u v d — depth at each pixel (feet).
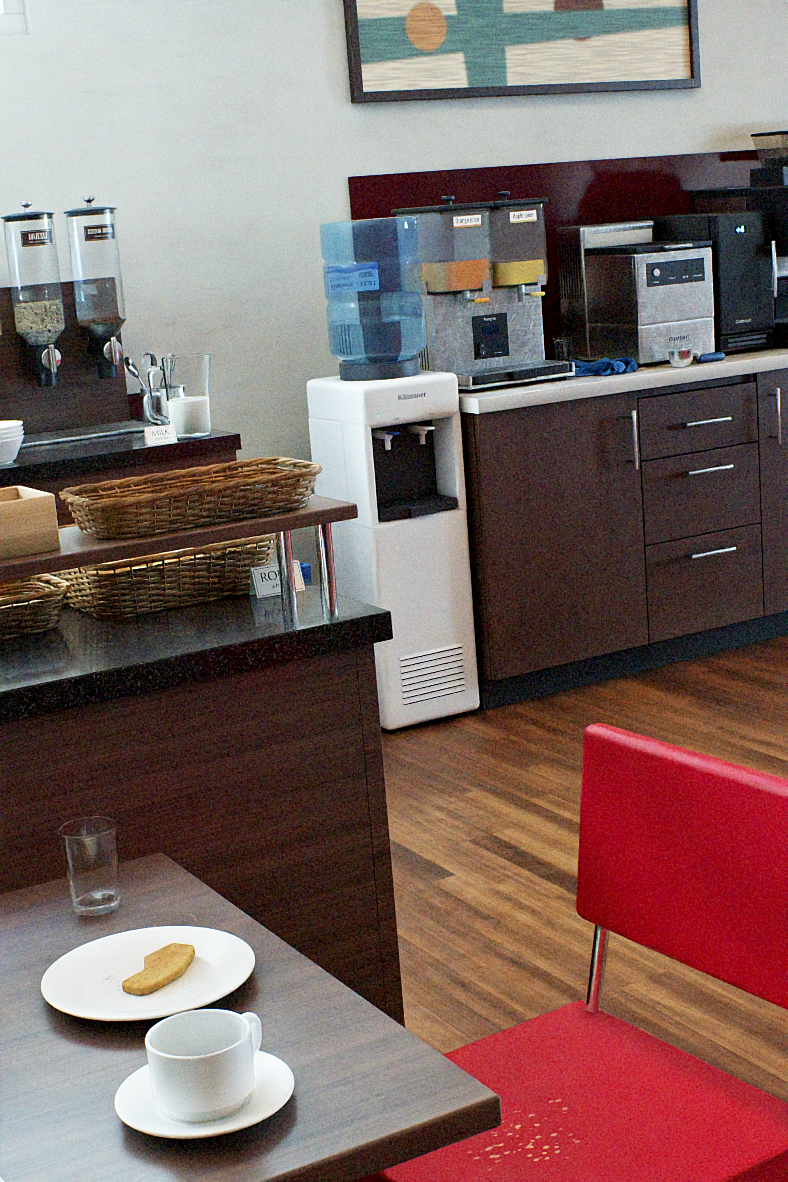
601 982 6.829
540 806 13.704
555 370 16.289
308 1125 4.465
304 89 16.461
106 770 7.233
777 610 17.742
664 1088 6.215
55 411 15.260
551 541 16.192
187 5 15.755
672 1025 9.968
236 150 16.213
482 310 16.379
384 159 16.999
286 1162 4.297
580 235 17.397
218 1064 4.434
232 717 7.490
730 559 17.321
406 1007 10.462
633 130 18.422
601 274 17.207
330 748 7.758
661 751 6.366
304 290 16.785
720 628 17.697
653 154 18.599
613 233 17.552
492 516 15.821
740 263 17.363
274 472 7.939
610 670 17.066
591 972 6.833
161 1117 4.516
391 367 15.423
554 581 16.279
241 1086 4.493
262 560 8.287
